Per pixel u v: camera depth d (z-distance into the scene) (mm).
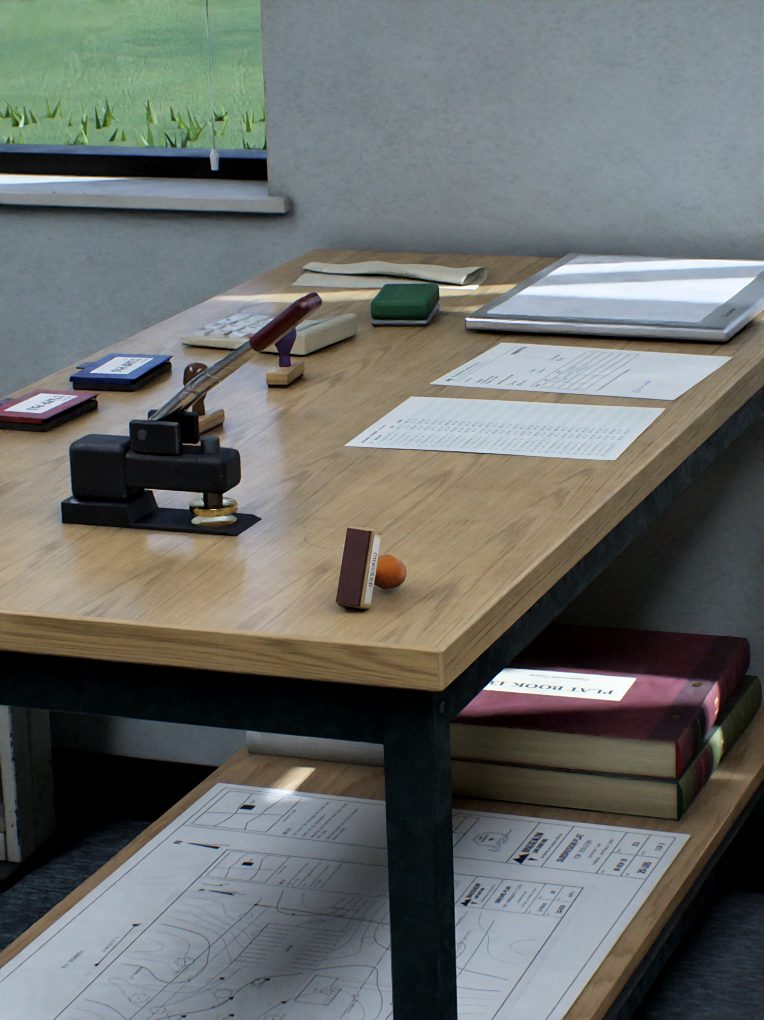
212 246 3970
